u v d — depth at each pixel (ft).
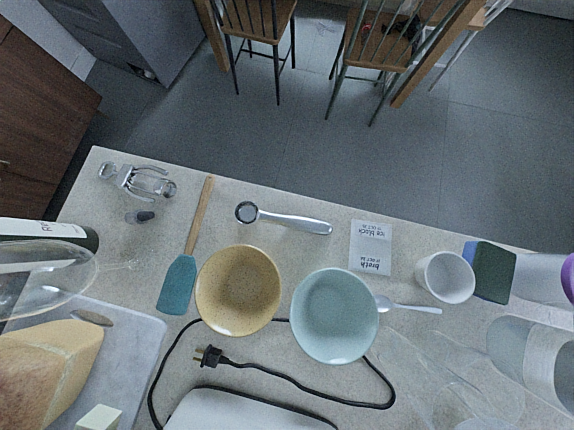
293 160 4.496
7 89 2.923
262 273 1.047
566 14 5.251
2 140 2.997
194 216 1.140
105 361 0.985
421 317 1.062
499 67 5.038
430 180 4.403
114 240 1.144
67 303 1.040
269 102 4.809
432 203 4.294
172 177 1.224
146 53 3.983
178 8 4.172
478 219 4.223
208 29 4.011
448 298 0.988
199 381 0.999
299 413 0.926
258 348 1.031
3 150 3.032
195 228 1.123
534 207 4.280
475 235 4.153
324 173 4.433
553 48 5.171
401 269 1.114
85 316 1.060
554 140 4.614
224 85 4.908
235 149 4.550
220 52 4.470
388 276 1.106
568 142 4.604
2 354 0.702
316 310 1.030
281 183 4.383
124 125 4.675
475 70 5.017
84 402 0.949
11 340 0.766
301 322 0.940
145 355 0.991
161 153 4.527
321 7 5.438
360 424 0.963
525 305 1.075
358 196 4.324
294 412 0.926
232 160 4.494
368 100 4.826
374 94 4.862
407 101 4.822
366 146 4.571
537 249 4.095
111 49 4.252
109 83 4.918
